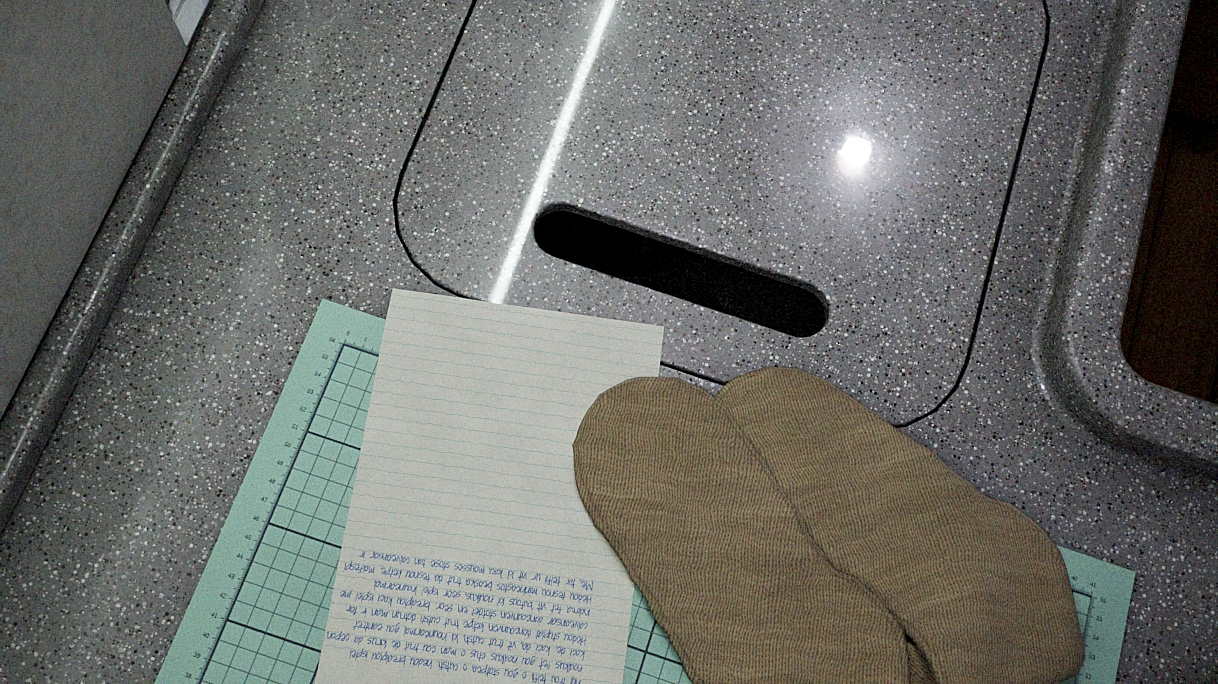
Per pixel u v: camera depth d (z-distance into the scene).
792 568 0.641
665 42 0.749
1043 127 0.747
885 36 0.760
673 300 0.699
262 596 0.634
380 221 0.702
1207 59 1.612
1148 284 1.732
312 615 0.632
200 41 0.705
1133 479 0.684
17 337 0.619
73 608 0.629
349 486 0.653
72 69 0.587
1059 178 0.737
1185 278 1.739
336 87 0.726
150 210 0.679
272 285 0.687
